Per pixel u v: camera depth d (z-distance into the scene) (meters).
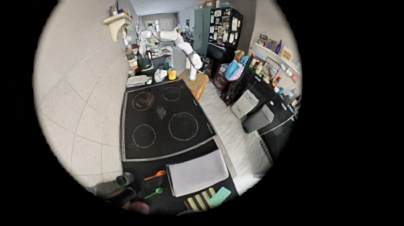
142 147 0.309
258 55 0.705
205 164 0.200
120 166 0.197
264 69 0.639
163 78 0.791
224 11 0.829
